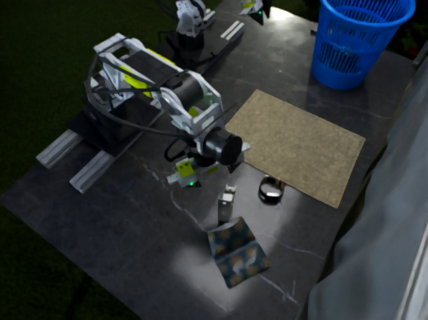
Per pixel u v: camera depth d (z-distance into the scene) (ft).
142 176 3.260
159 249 2.863
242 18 4.694
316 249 2.874
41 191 3.161
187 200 3.122
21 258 5.231
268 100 3.810
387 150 3.325
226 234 2.772
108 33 8.345
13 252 5.282
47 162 3.216
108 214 3.037
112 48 2.225
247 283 2.714
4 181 5.987
